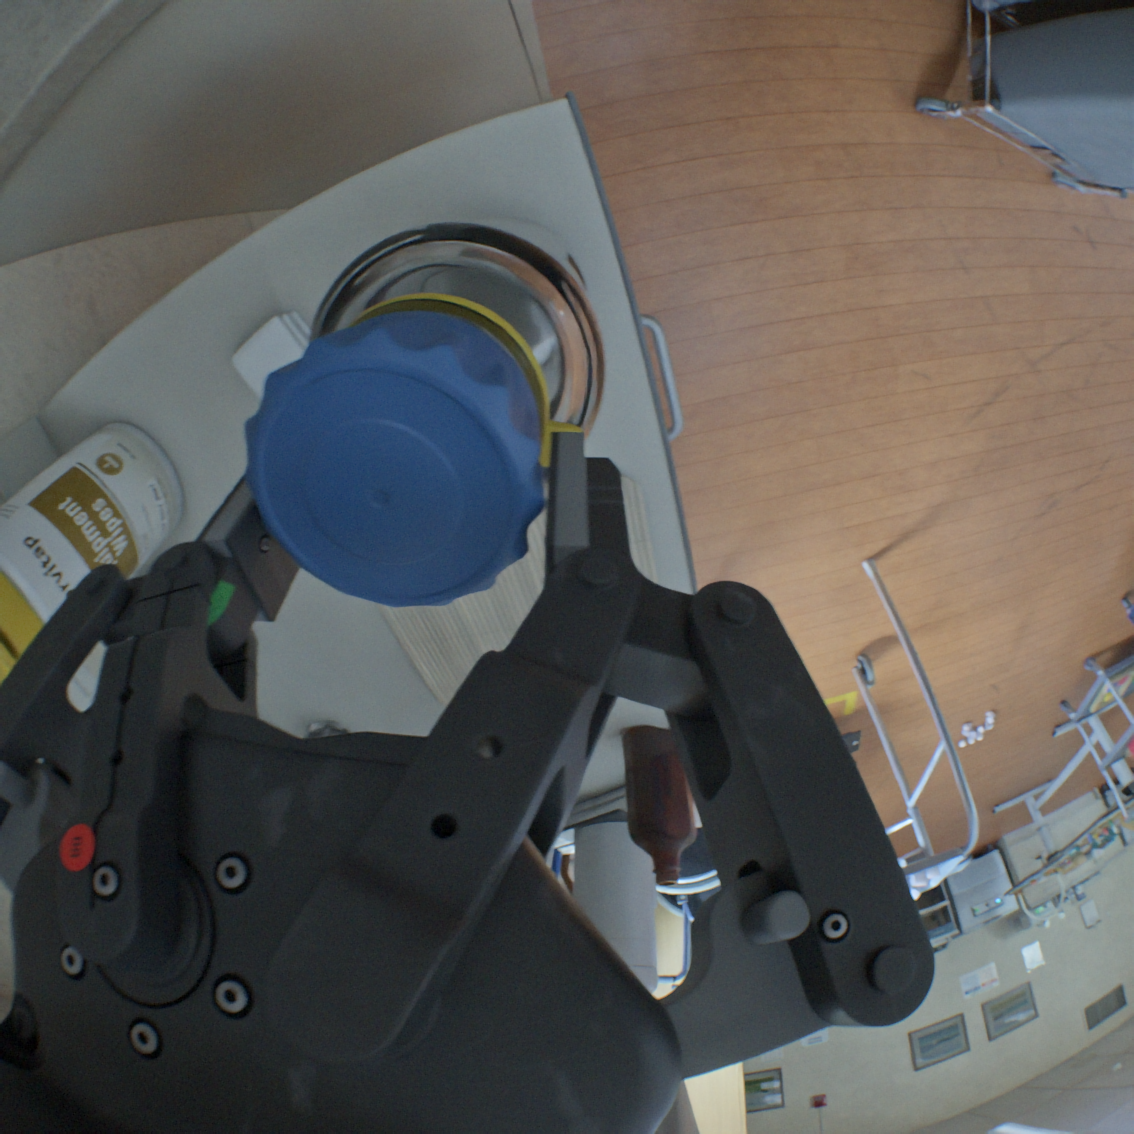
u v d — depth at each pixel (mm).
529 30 337
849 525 1301
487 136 199
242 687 76
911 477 1199
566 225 229
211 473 317
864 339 992
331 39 232
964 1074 2017
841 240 863
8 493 246
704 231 884
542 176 213
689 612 67
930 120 652
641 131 765
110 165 224
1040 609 1505
